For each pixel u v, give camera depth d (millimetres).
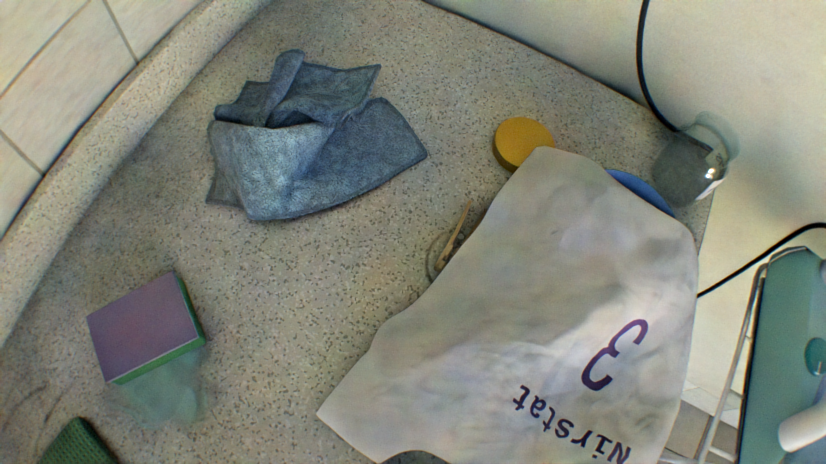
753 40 388
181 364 403
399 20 563
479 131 505
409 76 529
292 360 411
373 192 474
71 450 350
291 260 445
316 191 459
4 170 345
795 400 372
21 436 358
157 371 398
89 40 374
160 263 437
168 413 385
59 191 403
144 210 457
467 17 593
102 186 462
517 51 552
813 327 397
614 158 501
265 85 510
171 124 497
